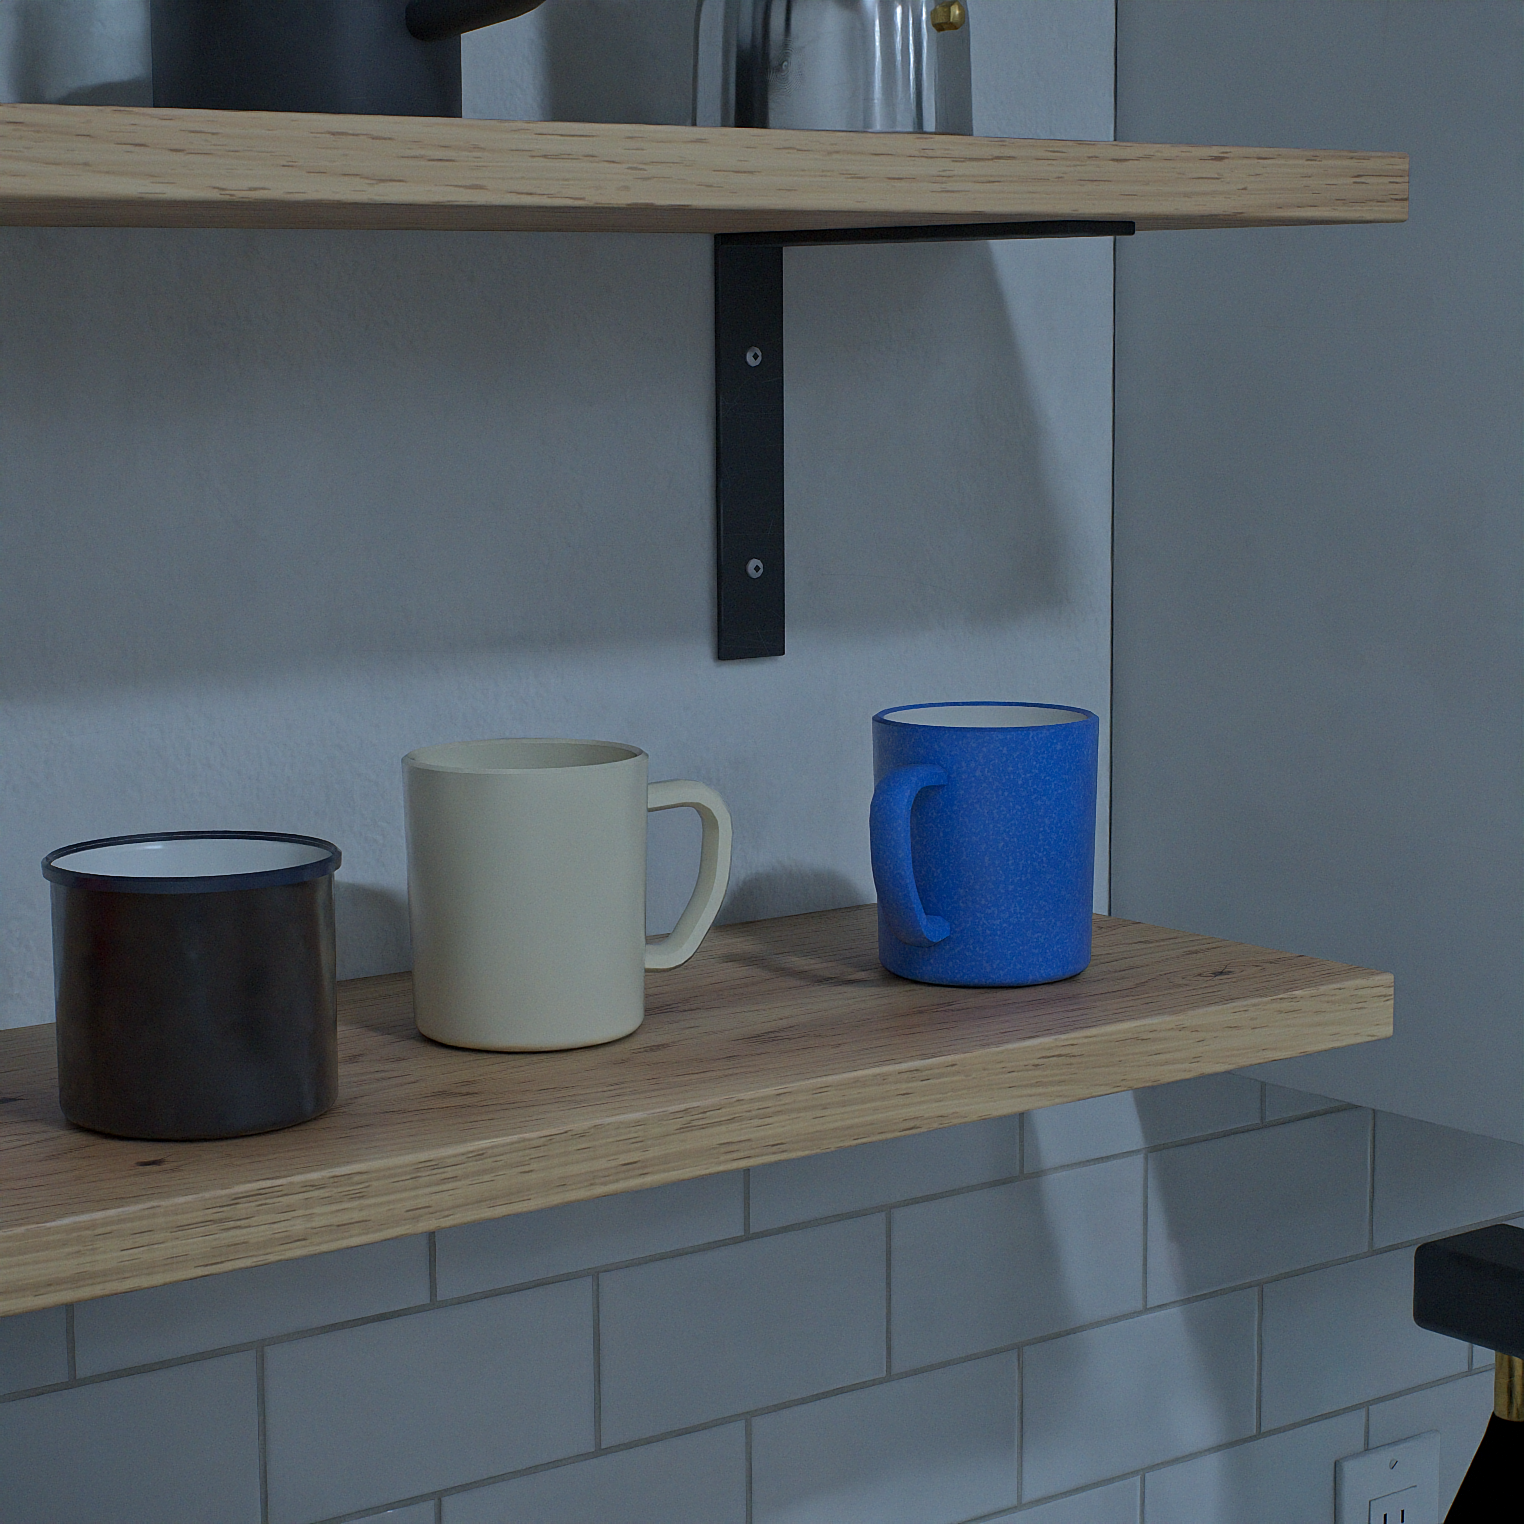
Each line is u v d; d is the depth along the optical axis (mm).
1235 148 1132
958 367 1380
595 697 1285
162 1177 945
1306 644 1356
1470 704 1289
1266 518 1367
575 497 1270
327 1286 1228
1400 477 1308
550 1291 1290
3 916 1143
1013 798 1186
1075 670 1439
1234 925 1403
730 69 1131
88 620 1151
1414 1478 1612
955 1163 1413
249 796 1197
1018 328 1398
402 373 1218
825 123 1118
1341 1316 1575
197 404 1168
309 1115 1003
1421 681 1308
